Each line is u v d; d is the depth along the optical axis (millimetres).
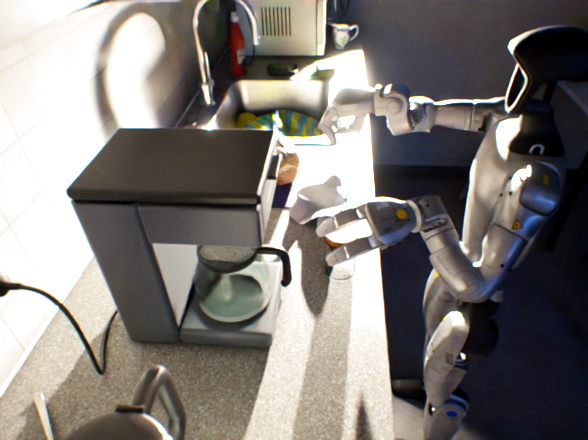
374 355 725
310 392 677
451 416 1225
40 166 767
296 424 639
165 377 494
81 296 847
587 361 1726
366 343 743
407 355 1772
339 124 981
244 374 705
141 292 674
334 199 1032
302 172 1168
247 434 630
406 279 2096
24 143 726
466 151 2645
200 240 592
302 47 1834
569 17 2140
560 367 1709
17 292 722
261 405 663
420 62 2340
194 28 1354
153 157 616
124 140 658
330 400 666
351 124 938
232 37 1629
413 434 1526
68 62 836
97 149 947
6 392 693
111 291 679
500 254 747
